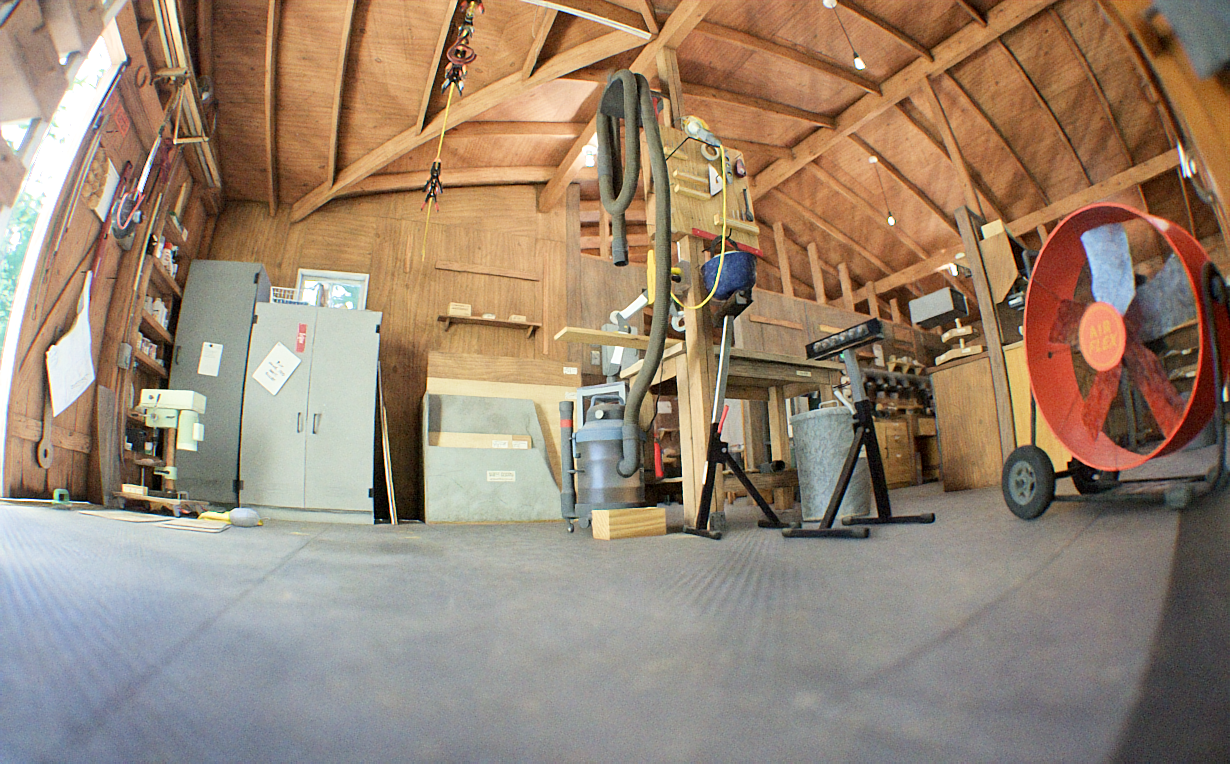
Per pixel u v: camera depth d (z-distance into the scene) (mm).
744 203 2624
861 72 3714
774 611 670
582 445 2454
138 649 316
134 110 1629
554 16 2602
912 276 6222
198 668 327
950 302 5478
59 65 428
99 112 1248
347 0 2276
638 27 2703
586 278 4730
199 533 1400
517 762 275
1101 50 2375
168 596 540
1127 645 227
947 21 2923
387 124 3228
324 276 3738
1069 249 1027
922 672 346
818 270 6293
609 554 1545
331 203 3808
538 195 4699
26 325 1045
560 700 393
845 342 1715
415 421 3801
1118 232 824
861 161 4987
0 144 339
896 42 3259
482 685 424
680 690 407
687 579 1016
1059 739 166
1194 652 152
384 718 323
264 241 3493
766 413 5345
